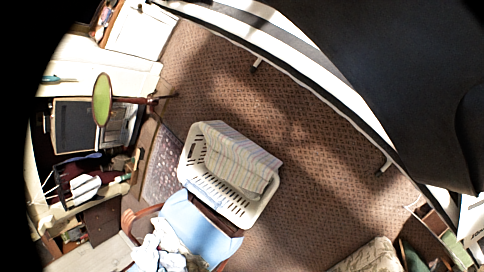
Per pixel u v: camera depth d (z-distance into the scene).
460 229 0.120
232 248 0.975
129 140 1.066
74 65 0.395
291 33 0.125
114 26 0.468
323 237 1.052
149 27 0.666
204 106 0.995
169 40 0.908
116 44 0.561
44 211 0.535
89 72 0.507
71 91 0.464
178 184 1.240
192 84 0.971
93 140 0.781
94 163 1.174
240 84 0.900
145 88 0.965
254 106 0.918
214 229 1.013
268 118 0.920
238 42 0.150
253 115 0.936
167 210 0.890
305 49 0.127
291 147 0.936
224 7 0.127
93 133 0.754
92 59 0.488
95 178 0.896
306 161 0.938
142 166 1.323
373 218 0.930
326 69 0.128
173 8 0.141
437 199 0.135
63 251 1.000
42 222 0.510
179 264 0.760
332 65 0.126
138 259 0.701
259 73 0.856
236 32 0.137
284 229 1.107
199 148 0.938
